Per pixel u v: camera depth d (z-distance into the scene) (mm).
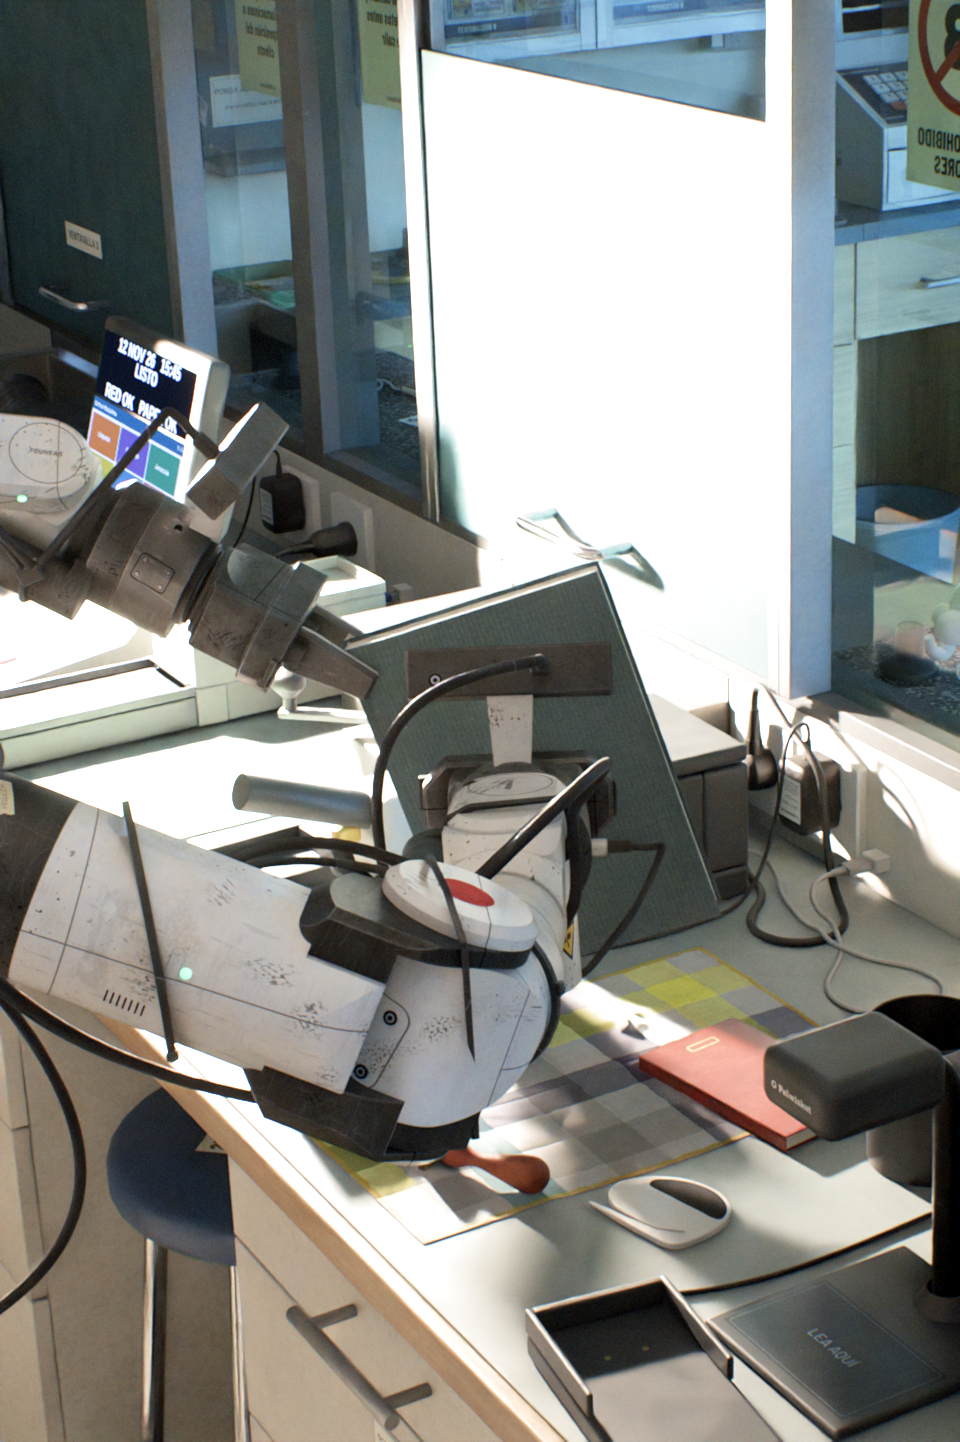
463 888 1313
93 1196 2679
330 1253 1790
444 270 2627
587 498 2477
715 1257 1730
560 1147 1861
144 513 1827
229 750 2566
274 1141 1887
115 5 3209
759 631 2271
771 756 2305
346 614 2654
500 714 1655
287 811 2053
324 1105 1274
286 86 2882
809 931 2159
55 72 3428
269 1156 1868
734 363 2219
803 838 2307
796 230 2103
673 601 2383
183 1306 2771
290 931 1257
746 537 2258
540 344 2493
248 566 1861
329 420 2988
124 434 2786
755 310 2177
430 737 1864
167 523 1828
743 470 2241
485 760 1743
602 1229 1766
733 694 2356
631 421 2381
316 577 1884
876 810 2202
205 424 2652
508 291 2524
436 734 1863
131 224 3312
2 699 2613
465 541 2742
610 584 2473
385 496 2882
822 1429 1560
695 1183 1805
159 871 1258
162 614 1831
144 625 1848
